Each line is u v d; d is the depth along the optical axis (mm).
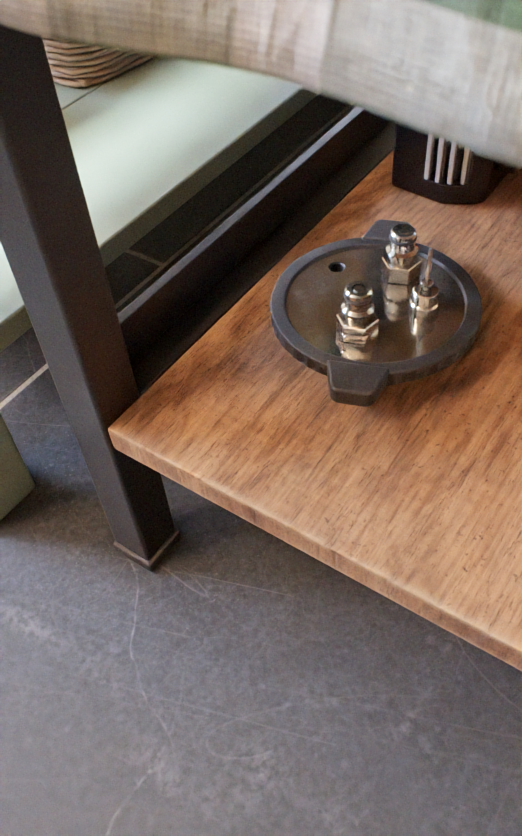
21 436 699
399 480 433
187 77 792
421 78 87
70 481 661
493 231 578
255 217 566
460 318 477
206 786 493
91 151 706
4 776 505
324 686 531
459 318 477
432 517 416
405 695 523
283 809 481
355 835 469
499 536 406
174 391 489
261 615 569
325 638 554
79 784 499
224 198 930
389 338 469
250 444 457
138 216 635
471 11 77
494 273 546
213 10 100
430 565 397
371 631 555
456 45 81
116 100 769
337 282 507
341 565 413
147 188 660
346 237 584
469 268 552
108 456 495
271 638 556
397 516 418
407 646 546
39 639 567
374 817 475
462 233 579
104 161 694
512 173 594
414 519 416
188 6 101
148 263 855
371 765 495
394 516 418
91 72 783
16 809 491
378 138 676
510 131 83
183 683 538
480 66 80
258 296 545
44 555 614
